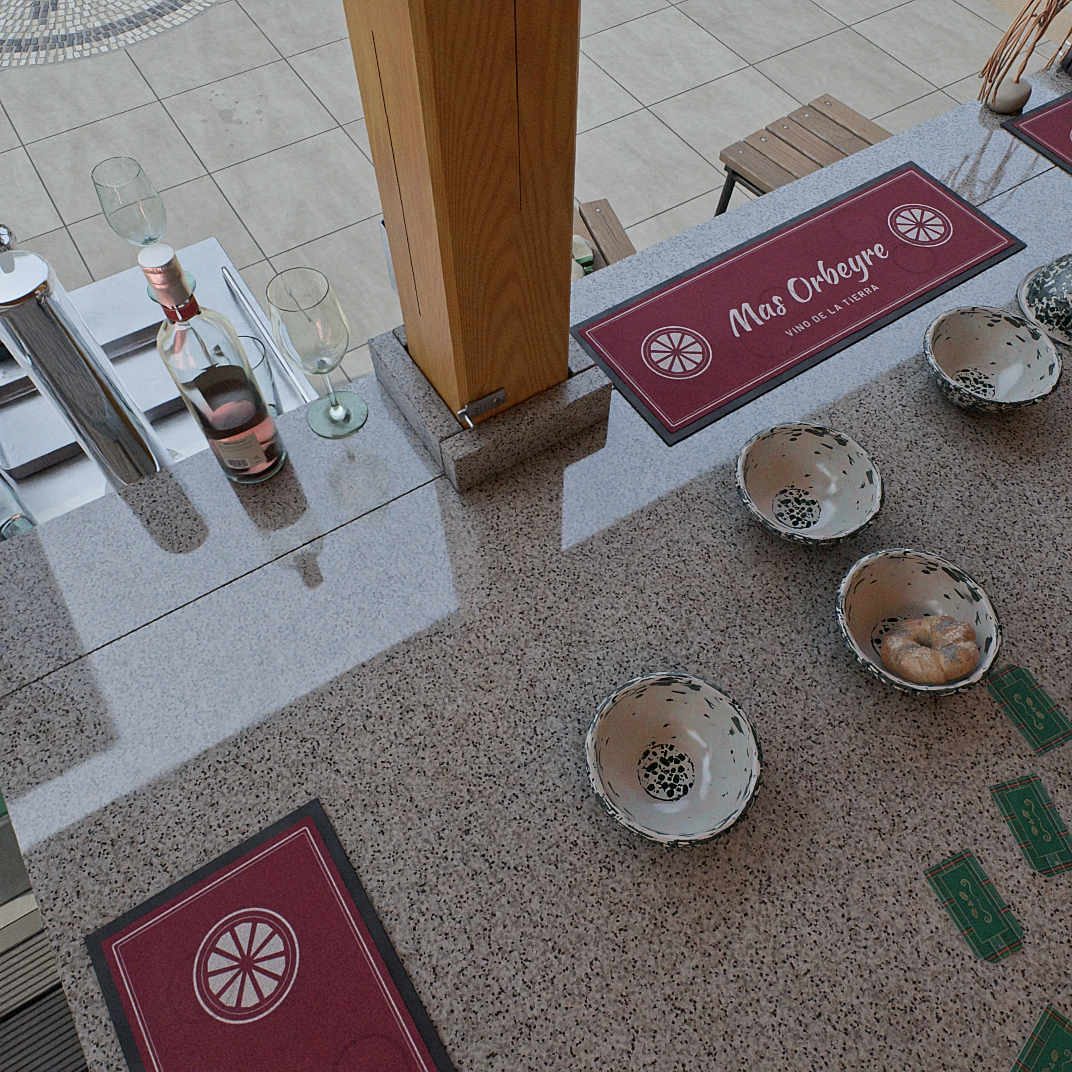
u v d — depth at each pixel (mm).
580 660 881
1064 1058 704
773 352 1089
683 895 768
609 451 1016
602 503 979
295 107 2883
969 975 736
